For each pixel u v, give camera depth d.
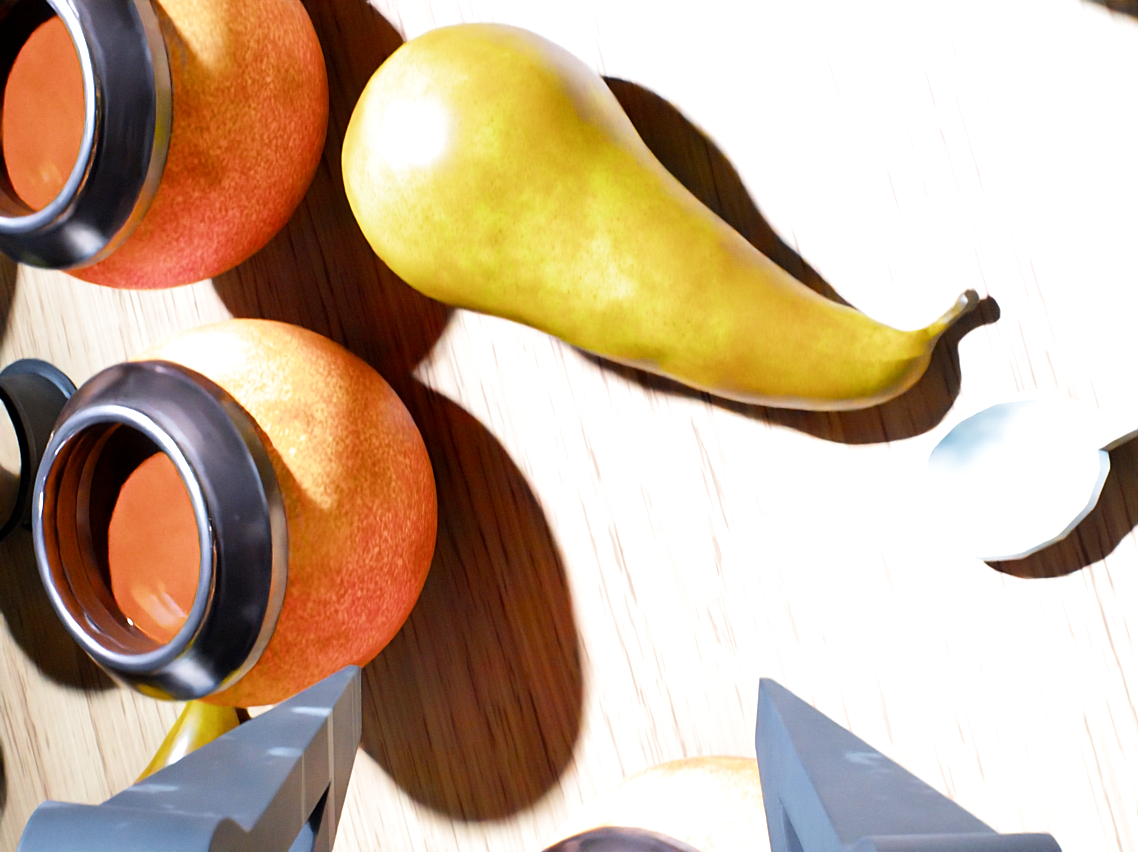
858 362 0.449
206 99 0.491
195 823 0.226
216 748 0.262
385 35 0.538
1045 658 0.451
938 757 0.468
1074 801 0.450
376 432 0.499
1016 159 0.443
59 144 0.512
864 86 0.461
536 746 0.534
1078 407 0.430
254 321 0.515
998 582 0.455
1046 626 0.450
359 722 0.295
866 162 0.463
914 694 0.470
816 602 0.482
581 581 0.520
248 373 0.492
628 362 0.465
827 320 0.451
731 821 0.430
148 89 0.483
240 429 0.480
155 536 0.507
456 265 0.460
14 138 0.521
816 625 0.483
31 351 0.629
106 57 0.482
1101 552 0.441
